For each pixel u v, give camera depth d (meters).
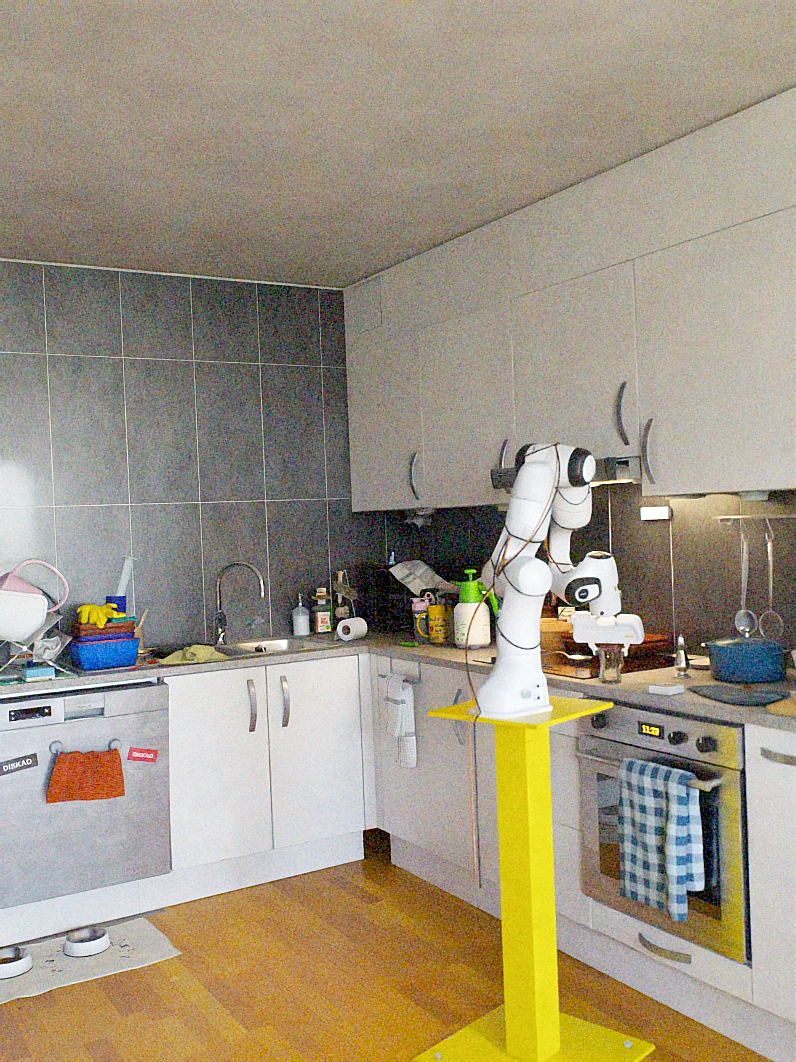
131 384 4.331
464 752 3.670
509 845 2.676
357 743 4.193
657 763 2.830
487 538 4.519
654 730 2.833
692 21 2.313
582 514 2.845
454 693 3.708
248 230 3.824
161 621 4.394
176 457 4.429
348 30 2.292
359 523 4.879
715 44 2.433
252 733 3.962
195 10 2.176
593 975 3.175
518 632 2.635
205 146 2.960
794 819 2.480
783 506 3.190
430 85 2.602
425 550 4.953
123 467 4.314
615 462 3.205
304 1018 2.973
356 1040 2.835
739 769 2.636
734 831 2.610
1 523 4.069
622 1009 2.952
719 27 2.348
